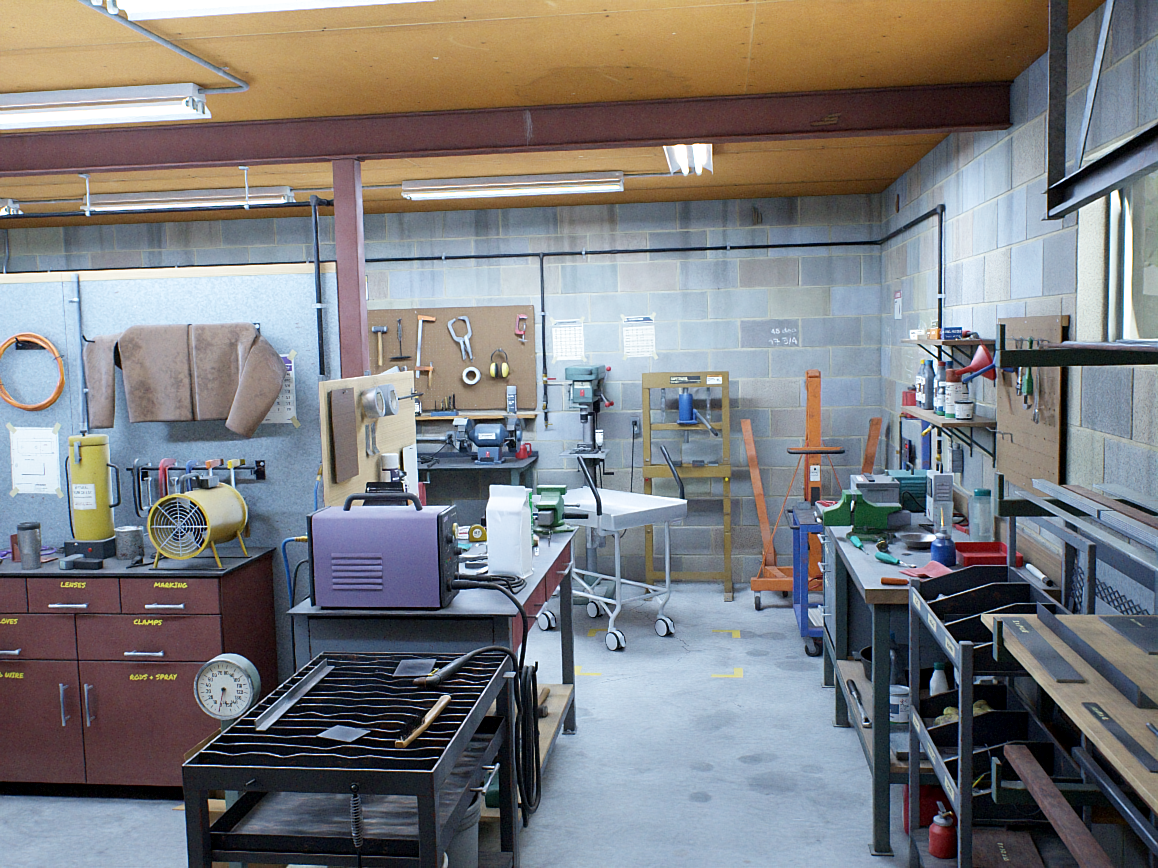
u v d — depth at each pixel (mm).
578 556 7637
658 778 4241
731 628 6363
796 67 3674
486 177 5975
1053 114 2011
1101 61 1829
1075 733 3136
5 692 4145
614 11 2992
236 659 3269
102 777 4128
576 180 5906
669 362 7431
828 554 5032
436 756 2485
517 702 3234
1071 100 3311
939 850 3257
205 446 4461
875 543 4213
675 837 3741
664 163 5667
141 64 3417
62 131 4410
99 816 4027
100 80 3607
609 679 5478
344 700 2849
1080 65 3224
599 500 5799
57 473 4552
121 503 4530
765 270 7294
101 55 3300
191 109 3673
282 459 4425
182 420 4292
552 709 4415
